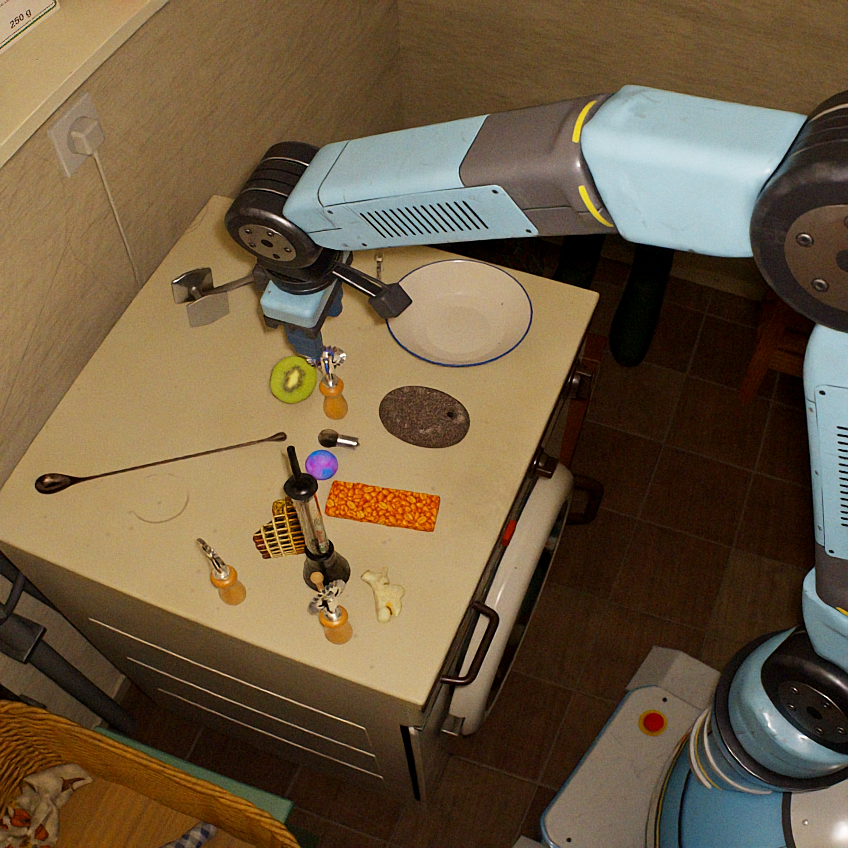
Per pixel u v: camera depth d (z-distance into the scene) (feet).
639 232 1.814
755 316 7.537
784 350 7.359
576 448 6.924
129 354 3.993
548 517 4.266
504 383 3.868
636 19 5.853
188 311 3.930
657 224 1.777
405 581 3.430
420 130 2.135
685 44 5.875
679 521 6.595
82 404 3.865
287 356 3.963
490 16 6.261
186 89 4.433
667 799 3.890
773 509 6.622
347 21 5.799
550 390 3.846
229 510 3.594
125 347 4.013
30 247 3.782
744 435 6.948
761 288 7.498
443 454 3.702
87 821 4.241
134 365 3.962
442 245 7.209
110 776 4.262
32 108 2.564
